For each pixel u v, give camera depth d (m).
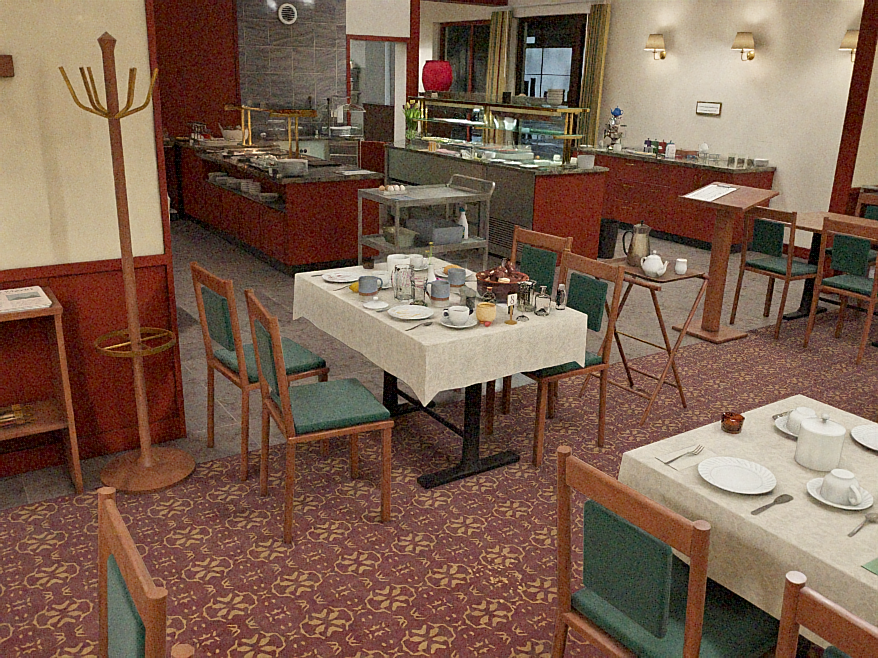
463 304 3.360
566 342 3.298
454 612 2.611
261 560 2.857
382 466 3.047
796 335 5.573
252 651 2.407
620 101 9.788
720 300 5.451
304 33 9.791
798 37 7.717
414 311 3.270
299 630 2.505
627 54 9.577
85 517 3.089
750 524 1.799
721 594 1.978
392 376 4.003
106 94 2.937
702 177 8.120
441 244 5.757
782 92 7.952
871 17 6.043
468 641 2.478
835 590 1.638
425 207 8.544
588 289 3.715
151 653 1.273
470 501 3.294
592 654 2.436
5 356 3.248
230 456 3.613
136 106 3.264
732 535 1.846
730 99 8.472
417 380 2.979
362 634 2.496
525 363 3.198
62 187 3.193
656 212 8.705
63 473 3.415
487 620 2.577
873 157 6.508
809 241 7.955
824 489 1.885
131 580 1.361
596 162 9.357
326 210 6.668
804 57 7.698
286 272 6.798
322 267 6.847
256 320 2.958
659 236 8.798
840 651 1.310
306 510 3.191
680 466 2.037
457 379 3.017
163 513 3.136
